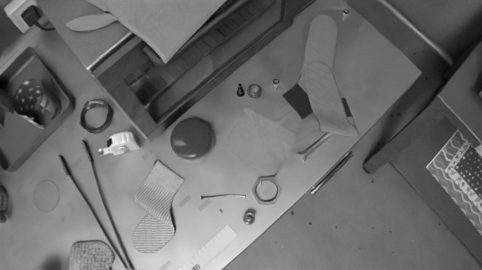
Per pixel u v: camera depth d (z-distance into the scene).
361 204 1.526
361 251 1.472
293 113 0.792
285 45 0.837
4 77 0.813
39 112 0.804
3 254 0.715
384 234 1.487
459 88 0.846
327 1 0.870
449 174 1.325
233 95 0.806
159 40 0.479
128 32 0.479
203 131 0.726
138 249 0.717
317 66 0.813
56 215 0.740
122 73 0.504
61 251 0.719
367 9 1.789
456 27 1.508
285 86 0.809
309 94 0.796
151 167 0.767
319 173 0.756
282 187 0.750
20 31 0.819
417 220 1.498
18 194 0.754
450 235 1.472
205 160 0.768
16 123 0.799
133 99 0.578
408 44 1.731
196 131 0.725
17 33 0.815
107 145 0.732
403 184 1.543
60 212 0.742
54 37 0.864
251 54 0.780
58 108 0.789
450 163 1.337
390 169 1.563
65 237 0.727
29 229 0.732
